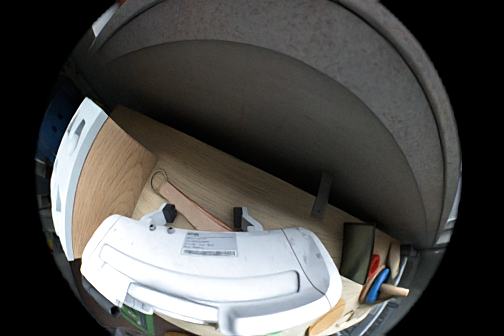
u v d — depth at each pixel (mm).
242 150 251
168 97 172
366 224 107
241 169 161
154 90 162
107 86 184
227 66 90
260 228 100
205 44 69
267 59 72
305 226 148
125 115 167
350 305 94
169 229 73
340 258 136
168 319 69
